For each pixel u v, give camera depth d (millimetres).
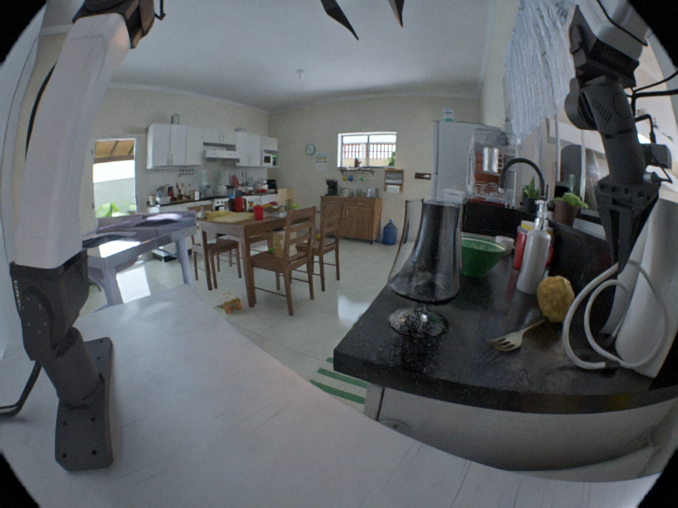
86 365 122
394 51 2289
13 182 486
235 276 2778
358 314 2053
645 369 89
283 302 2218
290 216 1741
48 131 59
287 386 208
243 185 4885
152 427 128
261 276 2817
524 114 922
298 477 118
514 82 1021
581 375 150
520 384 168
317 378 1305
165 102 2809
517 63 800
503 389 168
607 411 104
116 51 79
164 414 146
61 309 90
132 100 2251
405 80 3168
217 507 82
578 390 133
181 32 1404
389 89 3647
